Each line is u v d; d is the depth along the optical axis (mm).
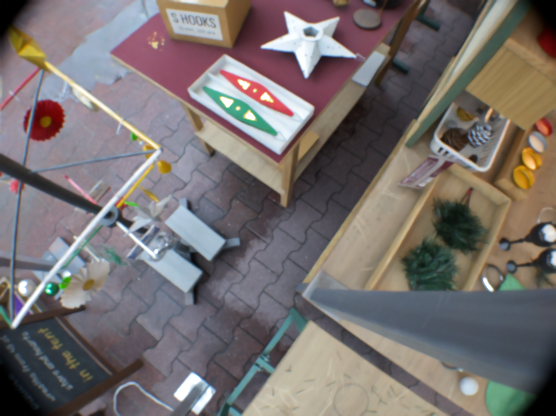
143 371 1244
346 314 279
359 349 1290
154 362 1259
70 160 1563
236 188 1521
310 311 1340
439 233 612
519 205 669
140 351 1272
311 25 755
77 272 1341
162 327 1309
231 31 760
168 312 1329
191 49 801
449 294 131
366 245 636
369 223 651
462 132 653
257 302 1350
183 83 763
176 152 1582
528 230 650
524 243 640
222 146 1314
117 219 724
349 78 777
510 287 593
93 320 1307
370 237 642
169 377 1241
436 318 128
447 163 536
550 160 711
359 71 1439
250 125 718
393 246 606
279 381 551
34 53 267
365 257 628
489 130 655
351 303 280
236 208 1488
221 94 739
